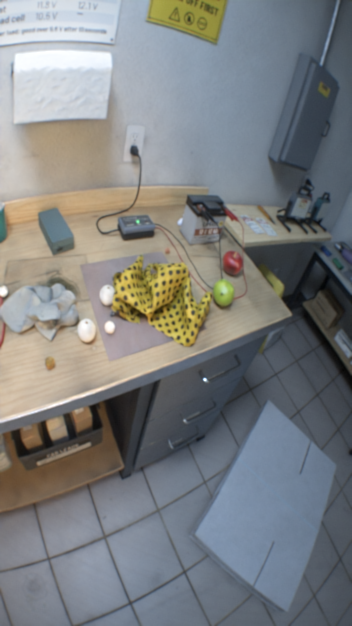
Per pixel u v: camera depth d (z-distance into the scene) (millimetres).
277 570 992
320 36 792
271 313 829
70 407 527
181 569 1033
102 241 843
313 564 1095
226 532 1091
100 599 871
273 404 1603
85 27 529
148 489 1248
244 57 792
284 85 939
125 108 765
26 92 492
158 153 936
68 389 522
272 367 1943
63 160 778
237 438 1531
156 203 1058
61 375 536
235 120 978
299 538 1105
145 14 572
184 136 935
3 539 894
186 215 932
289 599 894
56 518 1044
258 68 843
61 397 506
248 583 951
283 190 1412
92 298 685
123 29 583
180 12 600
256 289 887
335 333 2000
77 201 880
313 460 1409
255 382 1820
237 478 1273
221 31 692
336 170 1531
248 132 1046
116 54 630
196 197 899
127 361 599
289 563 1017
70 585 874
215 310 771
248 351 884
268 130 1082
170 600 931
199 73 782
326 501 1252
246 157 1137
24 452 1023
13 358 525
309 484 1310
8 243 738
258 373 1875
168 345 654
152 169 969
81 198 881
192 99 843
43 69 478
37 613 740
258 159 1176
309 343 2223
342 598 941
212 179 1137
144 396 741
